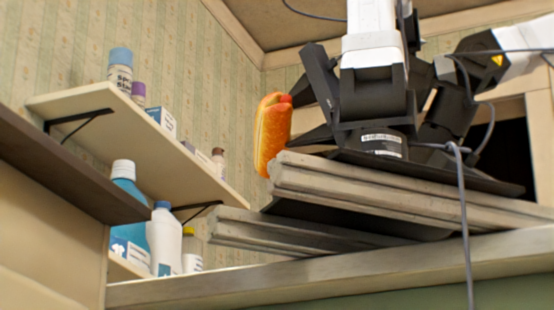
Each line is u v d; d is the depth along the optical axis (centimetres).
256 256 329.6
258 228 93.7
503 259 88.7
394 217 87.1
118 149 237.2
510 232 89.2
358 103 97.9
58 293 75.9
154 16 286.3
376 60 99.8
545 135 307.1
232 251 311.5
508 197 90.7
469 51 123.0
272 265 97.3
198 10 317.4
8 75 213.6
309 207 92.9
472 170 114.7
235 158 326.3
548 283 90.7
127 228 214.5
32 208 81.6
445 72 122.5
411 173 85.7
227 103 327.6
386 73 100.9
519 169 611.7
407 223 96.7
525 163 611.7
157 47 284.8
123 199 87.1
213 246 298.7
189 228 253.4
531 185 604.5
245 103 343.0
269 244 93.5
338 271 94.3
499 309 91.5
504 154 619.5
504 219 89.3
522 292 91.3
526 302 90.8
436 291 94.6
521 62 125.2
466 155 629.4
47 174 81.6
